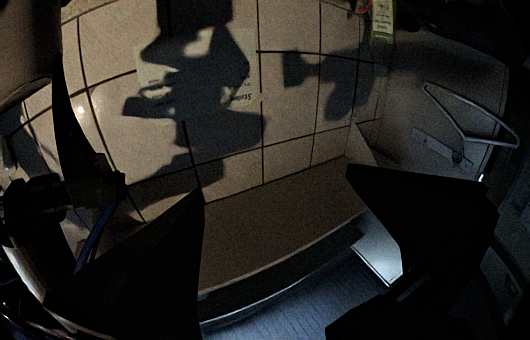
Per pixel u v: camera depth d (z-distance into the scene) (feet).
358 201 1.309
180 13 0.676
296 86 1.217
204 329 3.418
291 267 2.154
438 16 0.441
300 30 0.992
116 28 0.559
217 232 1.159
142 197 1.115
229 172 1.346
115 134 0.844
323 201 1.345
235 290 1.921
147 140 0.959
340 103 1.491
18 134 0.426
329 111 1.479
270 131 1.320
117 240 1.035
